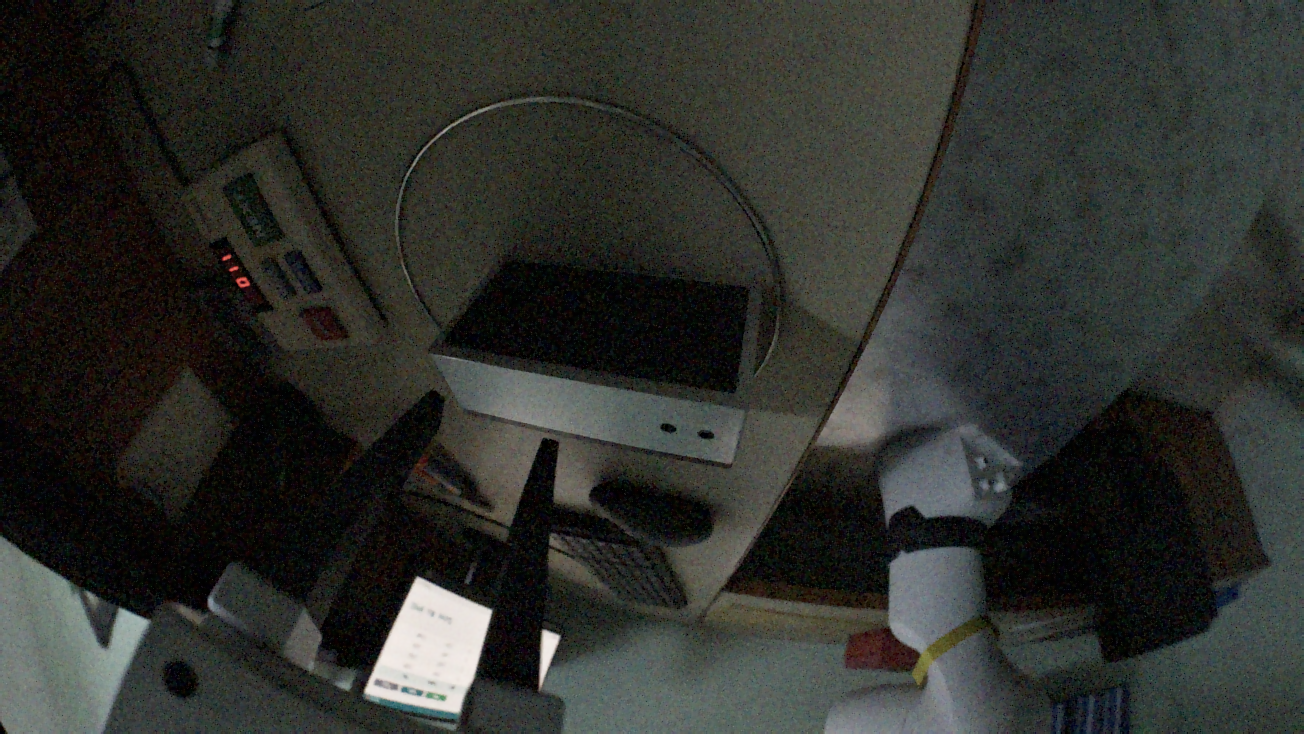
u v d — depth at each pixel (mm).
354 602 638
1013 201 225
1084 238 217
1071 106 158
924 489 404
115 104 115
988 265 269
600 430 154
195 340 325
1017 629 619
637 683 931
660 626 1038
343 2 96
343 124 141
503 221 171
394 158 153
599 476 350
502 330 148
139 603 145
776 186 134
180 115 134
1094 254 221
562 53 112
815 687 898
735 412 127
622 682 932
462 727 52
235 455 398
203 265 268
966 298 297
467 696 57
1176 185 144
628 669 956
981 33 154
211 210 152
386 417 388
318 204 182
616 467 328
